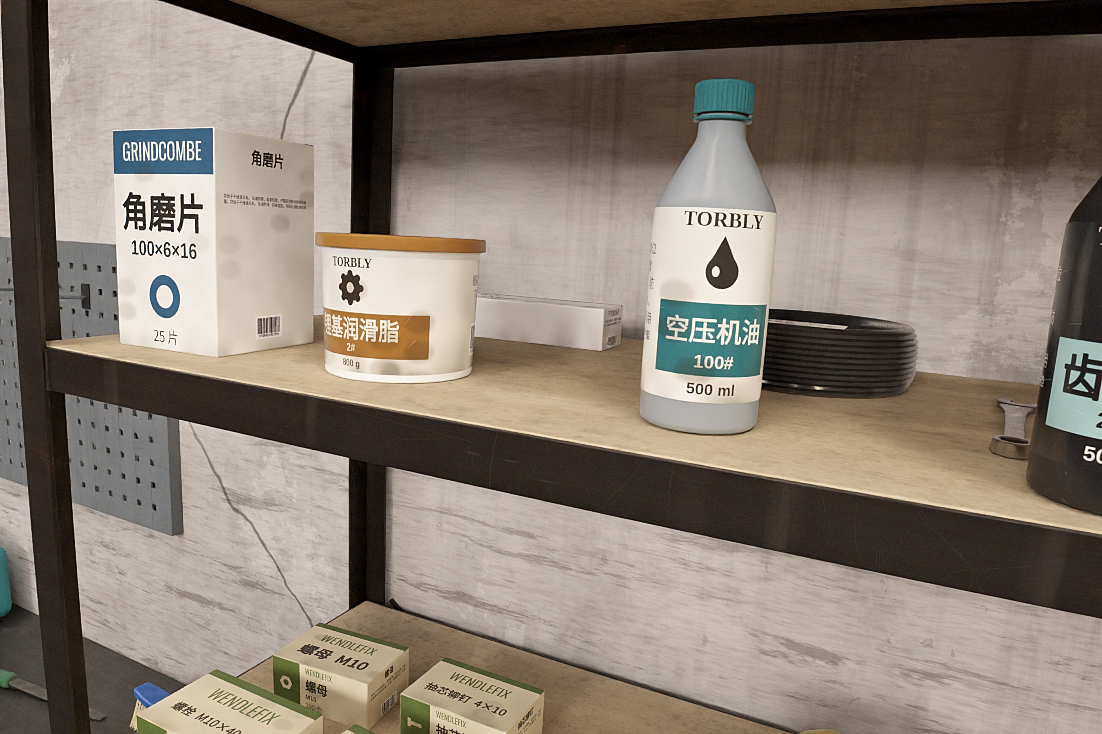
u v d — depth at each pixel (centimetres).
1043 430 33.0
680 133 78.4
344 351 51.2
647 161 80.3
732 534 35.6
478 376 55.2
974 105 66.3
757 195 39.7
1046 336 66.3
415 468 43.4
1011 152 65.6
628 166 81.3
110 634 136.4
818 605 78.5
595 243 84.2
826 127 72.1
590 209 83.9
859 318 63.3
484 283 91.2
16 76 54.9
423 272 49.8
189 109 109.4
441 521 98.8
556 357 66.0
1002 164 66.0
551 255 86.7
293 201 62.6
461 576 98.6
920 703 75.2
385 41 85.7
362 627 96.5
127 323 60.6
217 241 55.8
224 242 56.4
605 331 71.5
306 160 63.4
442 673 77.7
